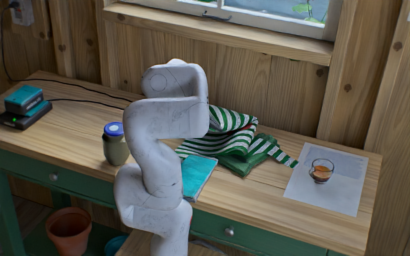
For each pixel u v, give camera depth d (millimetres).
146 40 1855
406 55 1532
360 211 1423
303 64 1673
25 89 1724
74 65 2038
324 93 1628
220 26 1673
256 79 1769
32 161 1674
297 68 1689
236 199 1442
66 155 1575
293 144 1679
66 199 2299
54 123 1718
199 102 1008
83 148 1609
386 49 1545
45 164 1657
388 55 1487
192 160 1551
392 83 1525
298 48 1559
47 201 2596
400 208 1824
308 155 1631
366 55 1578
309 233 1344
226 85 1828
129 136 993
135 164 1145
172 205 1122
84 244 2064
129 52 1912
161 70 1087
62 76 1992
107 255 1994
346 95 1673
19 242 2036
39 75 1990
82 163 1546
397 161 1730
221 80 1824
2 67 2209
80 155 1578
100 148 1613
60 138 1648
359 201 1458
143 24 1721
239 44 1625
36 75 1989
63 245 2002
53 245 2132
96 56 1982
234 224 1476
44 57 2087
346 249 1322
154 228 1192
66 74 2002
